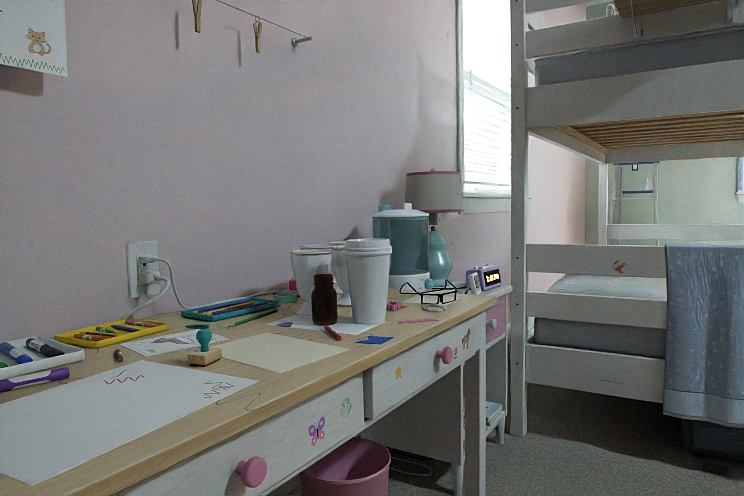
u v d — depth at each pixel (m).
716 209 4.607
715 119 2.268
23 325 0.871
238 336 0.887
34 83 0.876
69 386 0.637
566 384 1.783
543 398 2.237
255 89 1.319
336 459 1.300
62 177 0.921
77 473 0.424
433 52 2.186
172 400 0.585
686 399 1.573
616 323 1.684
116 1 0.997
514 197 1.817
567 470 1.620
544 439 1.842
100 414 0.547
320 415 0.691
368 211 1.785
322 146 1.559
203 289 1.195
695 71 1.514
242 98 1.282
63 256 0.926
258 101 1.329
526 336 1.860
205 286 1.200
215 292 1.225
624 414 2.042
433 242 1.786
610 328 1.737
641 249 1.628
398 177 1.956
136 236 1.048
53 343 0.812
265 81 1.349
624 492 1.485
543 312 1.808
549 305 1.795
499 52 2.967
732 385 1.501
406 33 1.983
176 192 1.127
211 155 1.205
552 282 4.087
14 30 0.800
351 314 1.055
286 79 1.417
